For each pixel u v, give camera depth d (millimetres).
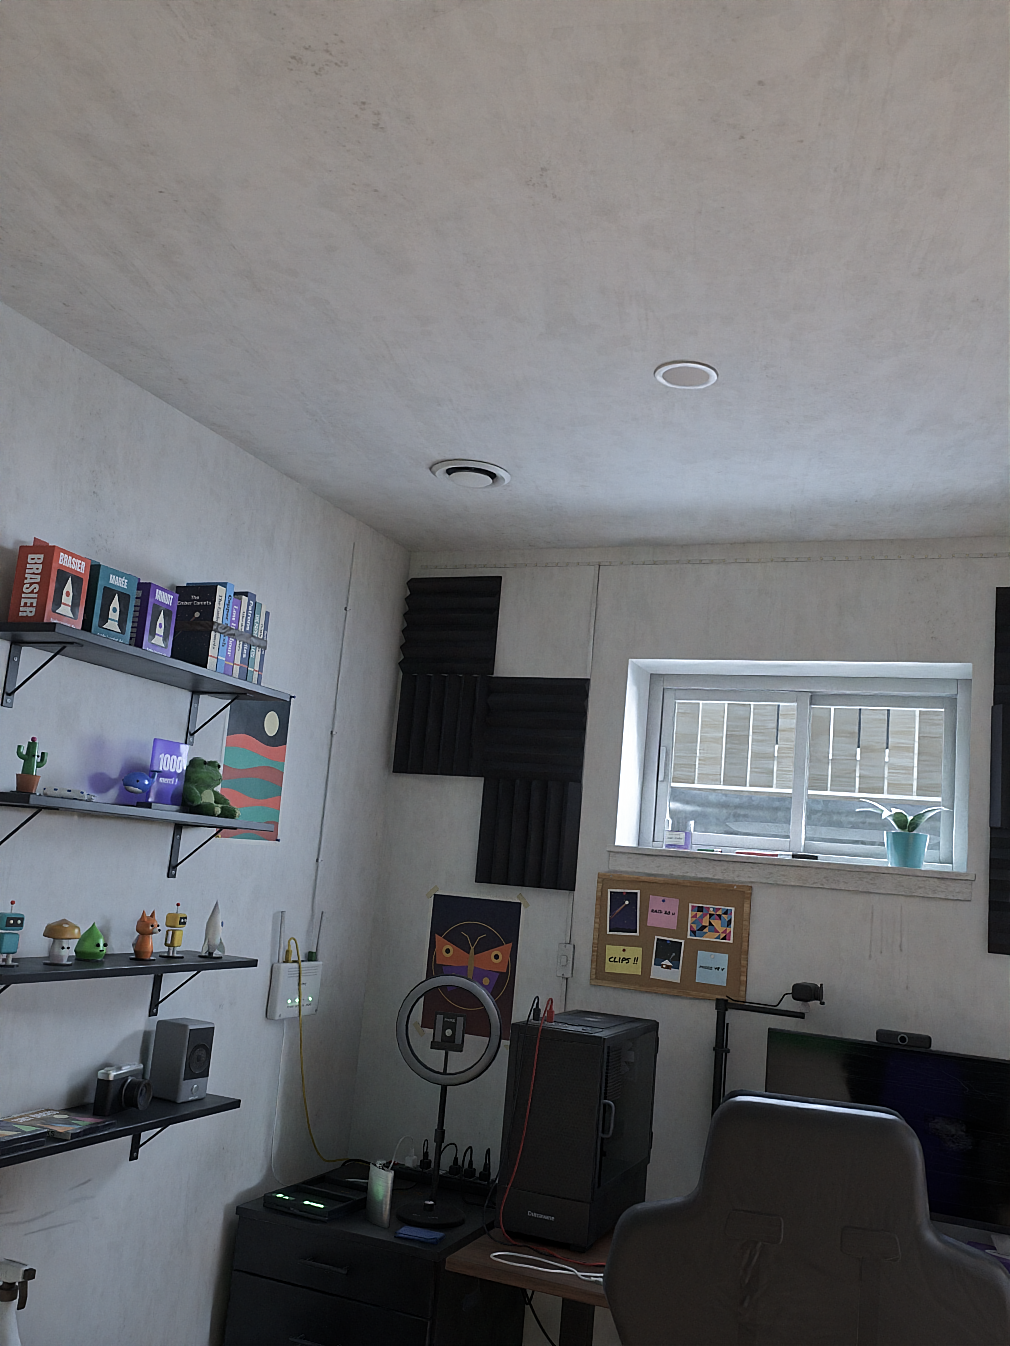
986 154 1515
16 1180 2268
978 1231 2765
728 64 1392
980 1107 2625
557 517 3192
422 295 2016
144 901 2581
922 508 2865
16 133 1659
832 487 2774
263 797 2976
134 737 2540
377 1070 3413
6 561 2212
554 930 3285
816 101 1442
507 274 1920
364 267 1939
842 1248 1534
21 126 1642
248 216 1817
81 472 2383
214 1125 2826
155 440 2584
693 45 1366
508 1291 3009
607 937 3212
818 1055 2772
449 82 1466
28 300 2175
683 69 1407
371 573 3457
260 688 2635
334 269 1955
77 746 2387
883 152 1528
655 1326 1580
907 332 1997
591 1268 2494
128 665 2392
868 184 1598
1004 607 2970
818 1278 1541
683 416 2433
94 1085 2453
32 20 1427
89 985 2433
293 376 2407
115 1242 2523
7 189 1805
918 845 3013
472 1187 3122
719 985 3076
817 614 3163
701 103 1464
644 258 1834
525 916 3325
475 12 1344
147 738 2578
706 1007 3090
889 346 2052
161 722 2620
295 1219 2781
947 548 3066
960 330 1975
